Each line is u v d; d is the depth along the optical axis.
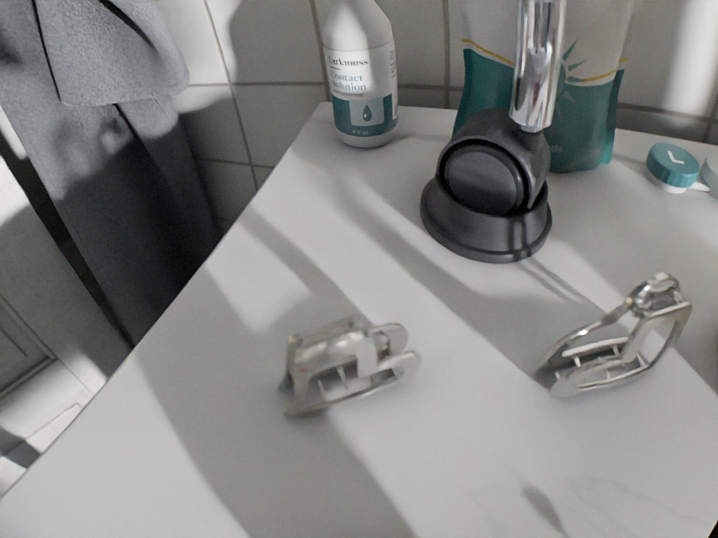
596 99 0.119
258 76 0.375
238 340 0.175
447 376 0.118
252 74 0.378
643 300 0.063
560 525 0.058
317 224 0.211
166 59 0.362
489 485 0.082
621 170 0.129
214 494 0.123
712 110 0.095
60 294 0.563
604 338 0.089
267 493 0.116
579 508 0.058
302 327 0.166
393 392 0.125
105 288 0.517
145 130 0.438
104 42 0.360
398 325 0.125
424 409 0.114
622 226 0.111
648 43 0.118
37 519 0.135
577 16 0.107
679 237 0.087
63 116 0.393
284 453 0.126
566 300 0.109
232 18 0.349
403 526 0.087
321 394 0.136
